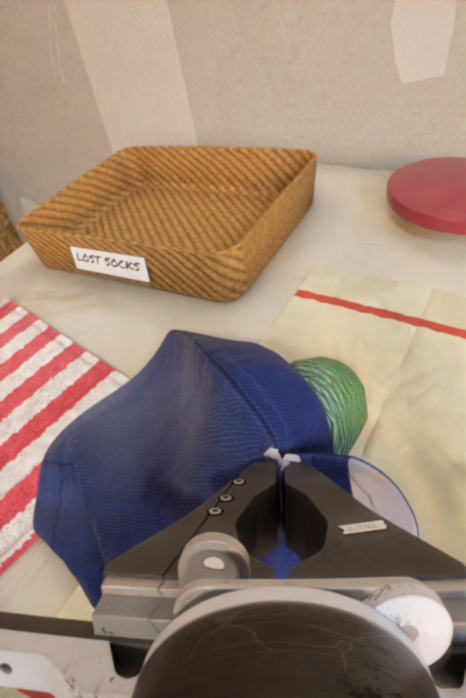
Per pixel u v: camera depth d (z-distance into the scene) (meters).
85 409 0.315
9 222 1.070
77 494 0.264
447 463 0.239
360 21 0.410
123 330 0.375
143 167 0.557
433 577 0.095
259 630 0.064
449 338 0.303
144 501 0.231
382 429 0.263
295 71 0.480
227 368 0.205
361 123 0.482
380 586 0.077
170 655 0.067
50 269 0.473
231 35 0.488
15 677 0.089
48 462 0.284
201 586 0.082
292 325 0.341
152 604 0.097
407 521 0.164
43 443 0.299
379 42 0.414
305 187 0.422
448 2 0.362
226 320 0.360
